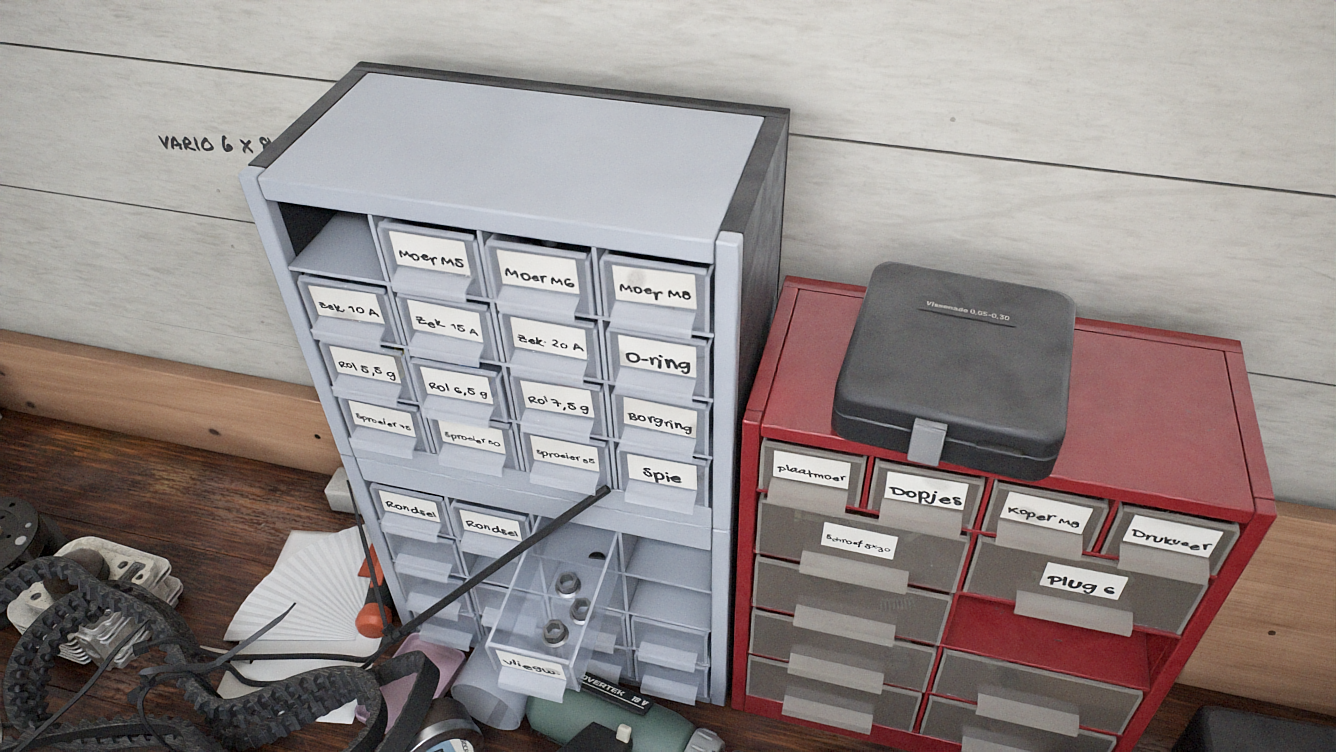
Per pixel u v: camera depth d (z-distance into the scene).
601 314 0.589
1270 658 0.824
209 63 0.763
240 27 0.733
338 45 0.721
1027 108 0.618
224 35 0.741
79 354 1.043
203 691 0.809
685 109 0.636
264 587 0.955
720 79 0.659
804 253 0.734
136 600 0.829
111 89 0.806
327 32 0.716
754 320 0.635
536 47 0.679
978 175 0.656
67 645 0.876
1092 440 0.598
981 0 0.582
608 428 0.656
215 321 0.972
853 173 0.679
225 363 1.013
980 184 0.660
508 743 0.840
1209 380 0.634
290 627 0.923
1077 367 0.645
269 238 0.619
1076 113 0.612
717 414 0.618
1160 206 0.637
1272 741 0.751
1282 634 0.808
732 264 0.537
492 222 0.562
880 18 0.604
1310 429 0.721
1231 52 0.565
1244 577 0.787
